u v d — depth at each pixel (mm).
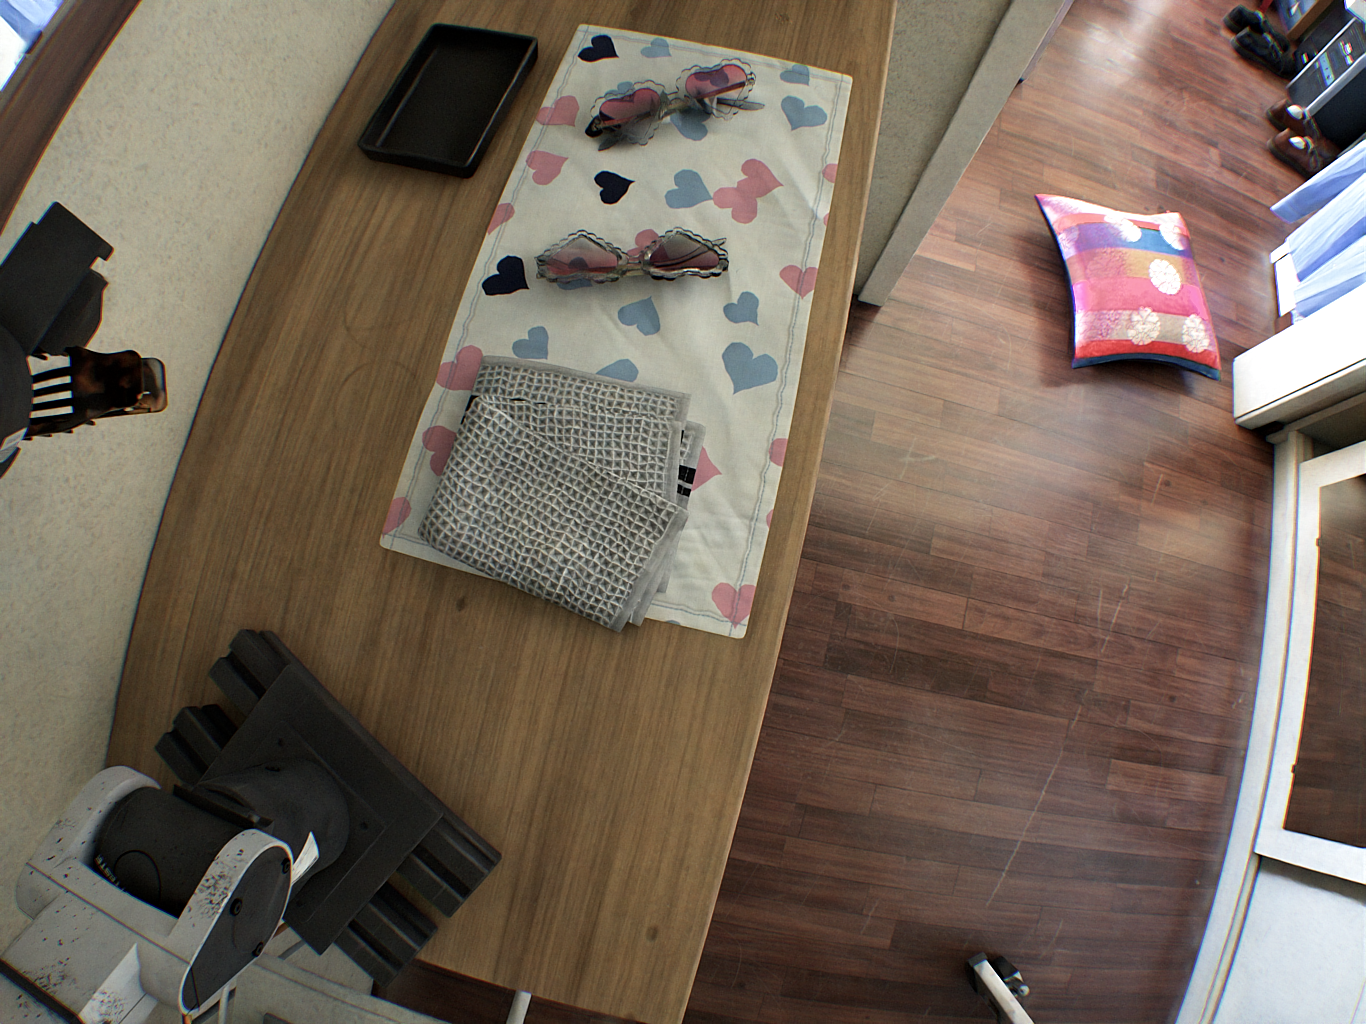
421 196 503
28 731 344
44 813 358
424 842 380
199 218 417
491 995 1193
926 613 1342
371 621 444
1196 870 1237
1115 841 1254
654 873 417
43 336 201
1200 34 1685
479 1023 1180
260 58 416
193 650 437
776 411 472
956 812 1270
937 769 1286
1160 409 1430
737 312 485
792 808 1272
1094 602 1348
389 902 394
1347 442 1272
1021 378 1436
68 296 198
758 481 463
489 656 441
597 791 426
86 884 210
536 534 432
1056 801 1272
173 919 215
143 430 420
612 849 419
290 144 489
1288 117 1561
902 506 1381
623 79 524
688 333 481
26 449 319
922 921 1229
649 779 428
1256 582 1358
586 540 431
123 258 359
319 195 504
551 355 477
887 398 1422
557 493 437
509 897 412
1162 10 1696
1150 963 1198
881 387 1427
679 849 420
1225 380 1449
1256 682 1315
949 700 1311
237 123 420
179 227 401
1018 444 1409
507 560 431
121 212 345
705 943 1221
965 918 1229
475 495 435
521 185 503
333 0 467
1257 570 1363
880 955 1216
